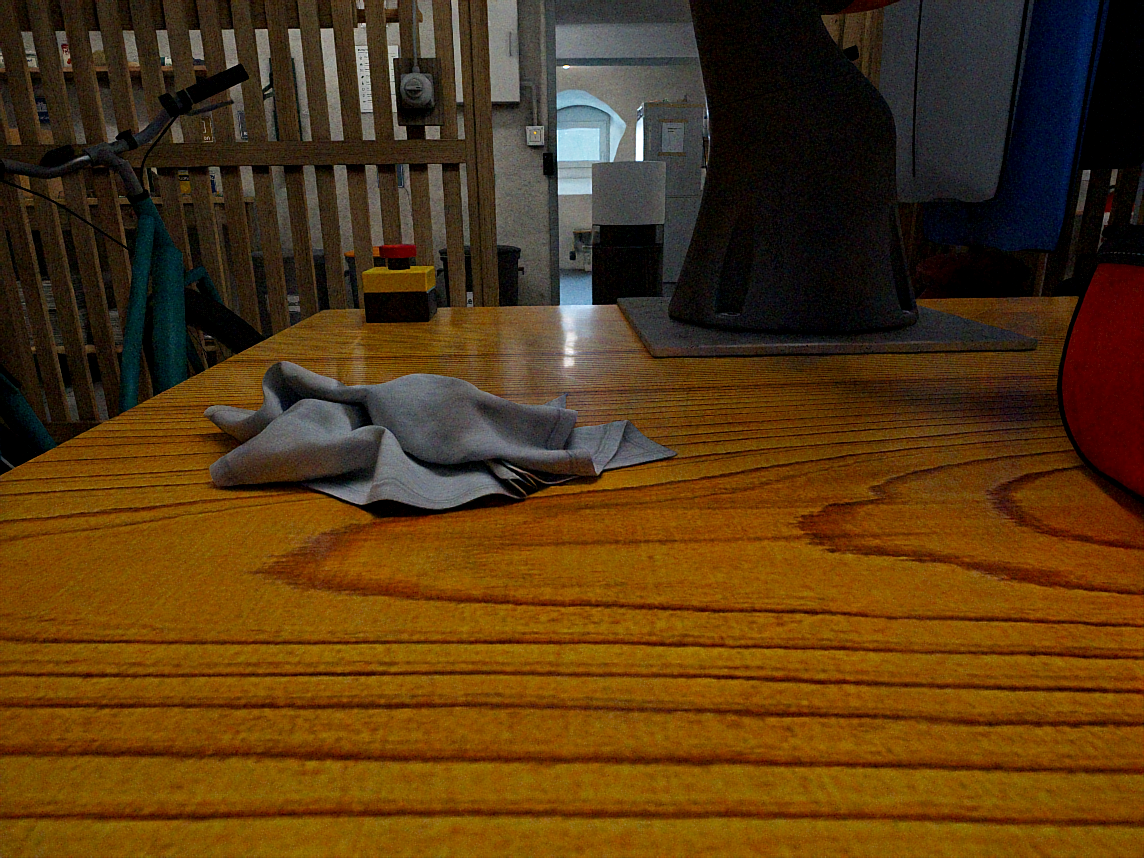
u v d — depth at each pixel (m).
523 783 0.174
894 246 0.702
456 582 0.265
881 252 0.676
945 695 0.202
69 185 2.058
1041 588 0.256
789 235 0.666
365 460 0.356
